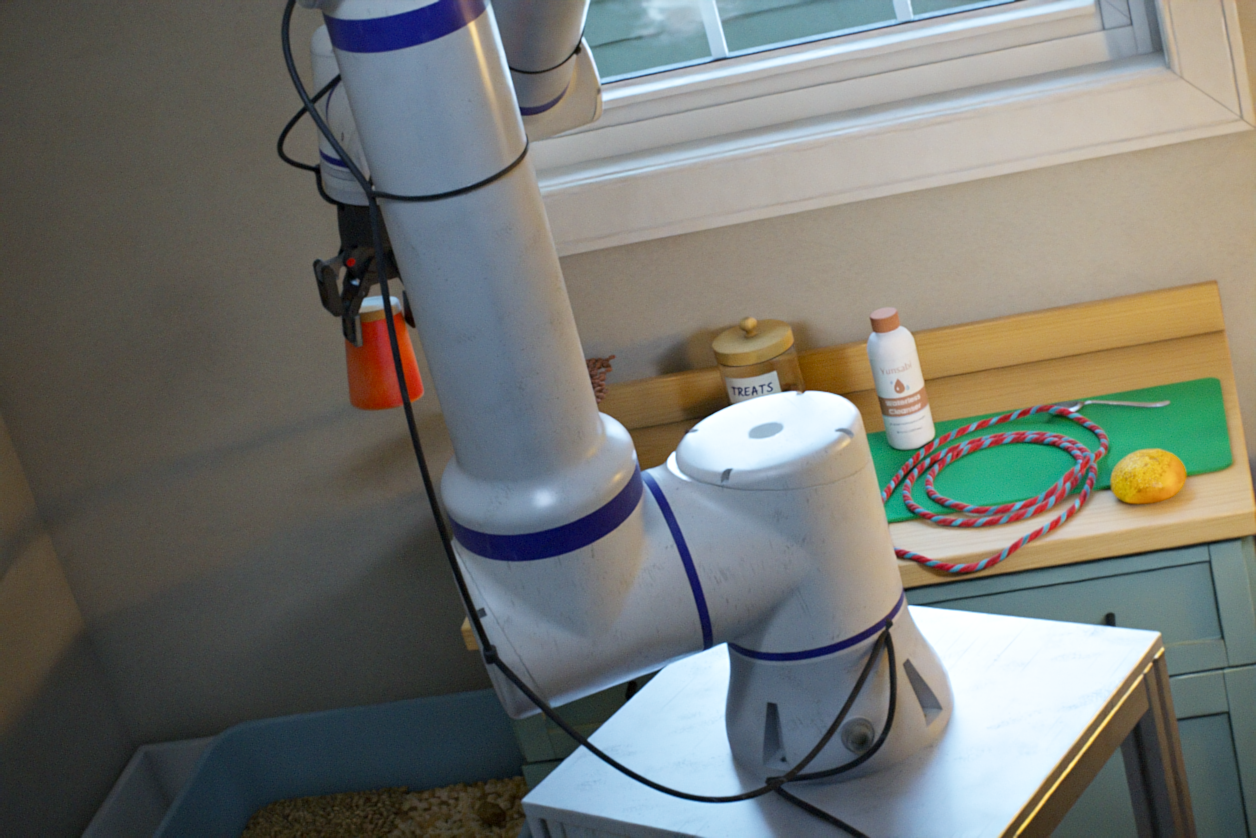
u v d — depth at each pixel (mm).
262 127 2725
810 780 1882
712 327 2744
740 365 2593
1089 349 2647
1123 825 2411
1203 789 2377
